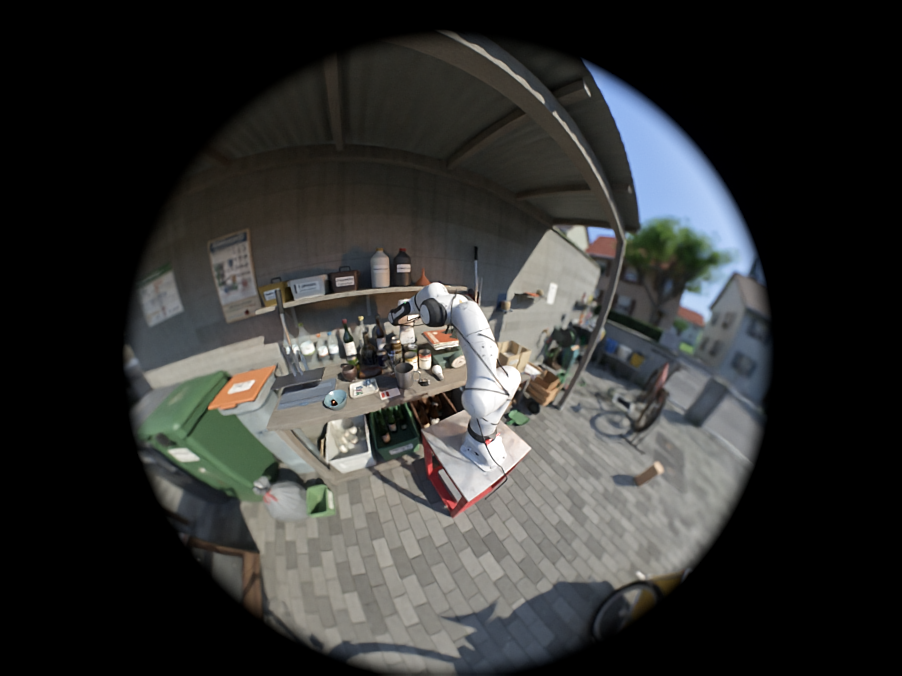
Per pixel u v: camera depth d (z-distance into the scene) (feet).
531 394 5.710
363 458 3.053
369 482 3.191
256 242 1.401
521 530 2.278
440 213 2.915
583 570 1.051
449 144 1.605
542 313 6.684
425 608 0.865
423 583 1.326
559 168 1.583
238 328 1.794
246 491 1.328
